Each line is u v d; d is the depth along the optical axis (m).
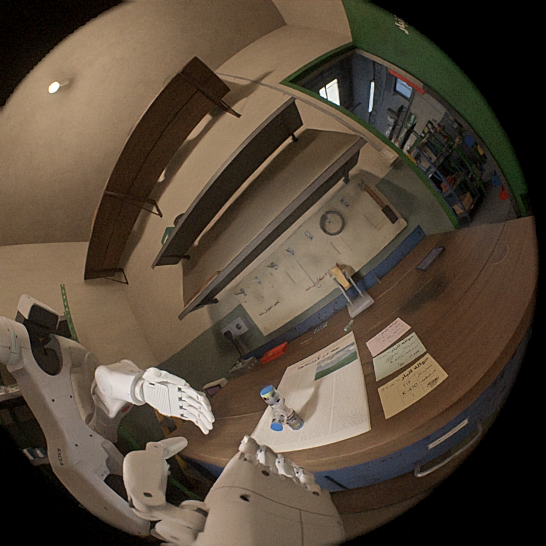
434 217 0.453
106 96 0.589
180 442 0.080
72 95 0.353
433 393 0.087
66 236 1.278
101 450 0.148
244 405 0.440
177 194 1.123
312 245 0.718
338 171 0.534
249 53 0.733
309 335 0.704
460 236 0.232
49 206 0.885
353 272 0.643
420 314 0.235
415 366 0.152
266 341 0.889
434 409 0.067
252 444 0.097
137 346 1.403
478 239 0.147
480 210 0.751
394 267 0.569
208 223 0.955
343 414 0.187
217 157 0.944
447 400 0.059
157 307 1.334
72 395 0.198
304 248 0.735
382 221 0.565
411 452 0.065
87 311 1.196
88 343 1.034
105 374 0.234
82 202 1.193
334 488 0.116
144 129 0.723
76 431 0.128
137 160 0.874
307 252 0.730
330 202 0.662
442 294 0.204
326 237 0.686
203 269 1.049
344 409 0.196
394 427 0.096
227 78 0.857
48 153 0.554
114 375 0.242
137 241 1.422
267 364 0.713
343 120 0.589
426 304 0.237
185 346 1.210
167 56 0.568
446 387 0.074
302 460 0.138
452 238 0.271
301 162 0.726
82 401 0.274
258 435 0.257
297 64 0.607
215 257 0.999
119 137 0.993
